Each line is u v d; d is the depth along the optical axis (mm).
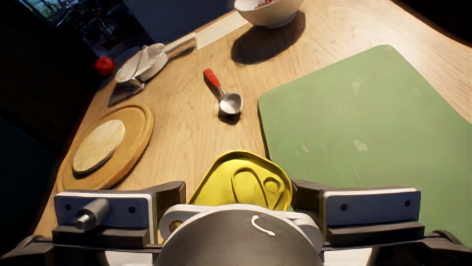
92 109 698
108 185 414
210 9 1670
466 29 1272
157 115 518
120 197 106
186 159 393
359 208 106
